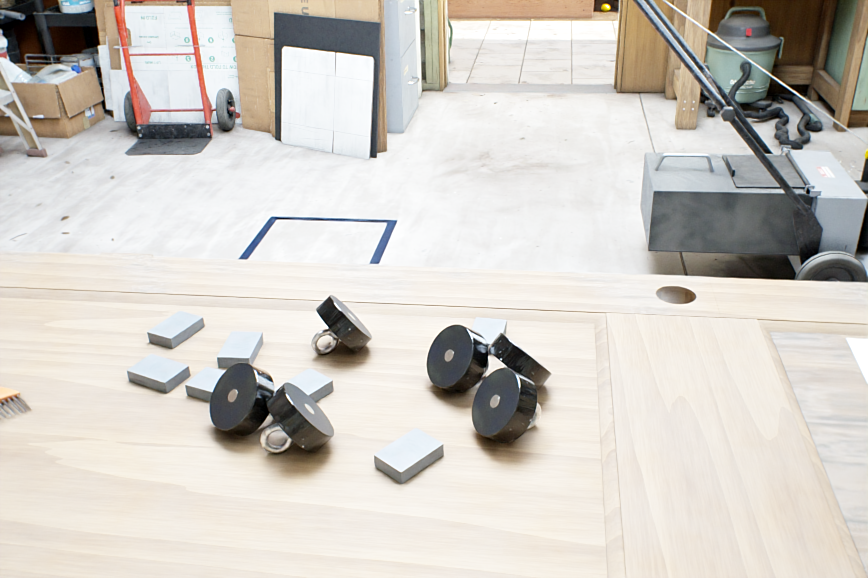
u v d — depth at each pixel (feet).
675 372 3.252
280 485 2.791
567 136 13.289
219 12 13.813
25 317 3.810
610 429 2.968
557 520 2.622
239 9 13.171
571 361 3.395
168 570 2.482
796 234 8.193
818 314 3.607
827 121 13.621
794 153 9.074
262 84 13.484
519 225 10.375
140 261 4.207
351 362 3.426
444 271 4.037
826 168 8.658
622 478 2.734
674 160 9.028
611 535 2.547
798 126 13.026
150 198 11.422
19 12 15.067
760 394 3.116
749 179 8.436
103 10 14.131
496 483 2.775
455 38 19.657
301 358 3.460
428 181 11.739
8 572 2.492
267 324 3.706
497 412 2.887
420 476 2.814
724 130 13.358
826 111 14.082
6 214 11.046
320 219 10.676
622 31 14.864
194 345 3.568
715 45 13.514
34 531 2.636
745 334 3.481
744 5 14.417
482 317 3.710
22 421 3.132
